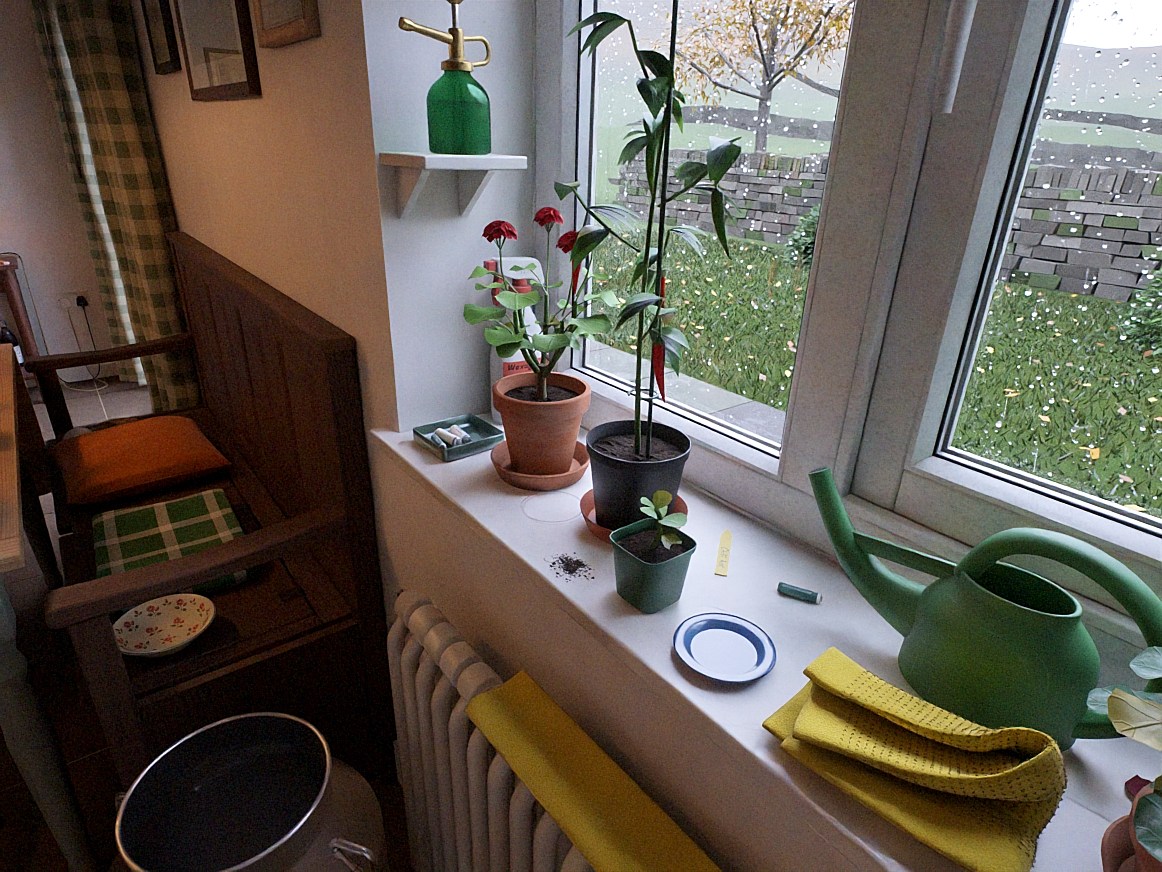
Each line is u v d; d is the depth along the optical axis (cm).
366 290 102.3
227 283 153.8
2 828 138.5
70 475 165.5
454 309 103.5
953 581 55.3
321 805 83.2
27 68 325.4
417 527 108.4
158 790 86.6
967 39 52.3
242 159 140.9
